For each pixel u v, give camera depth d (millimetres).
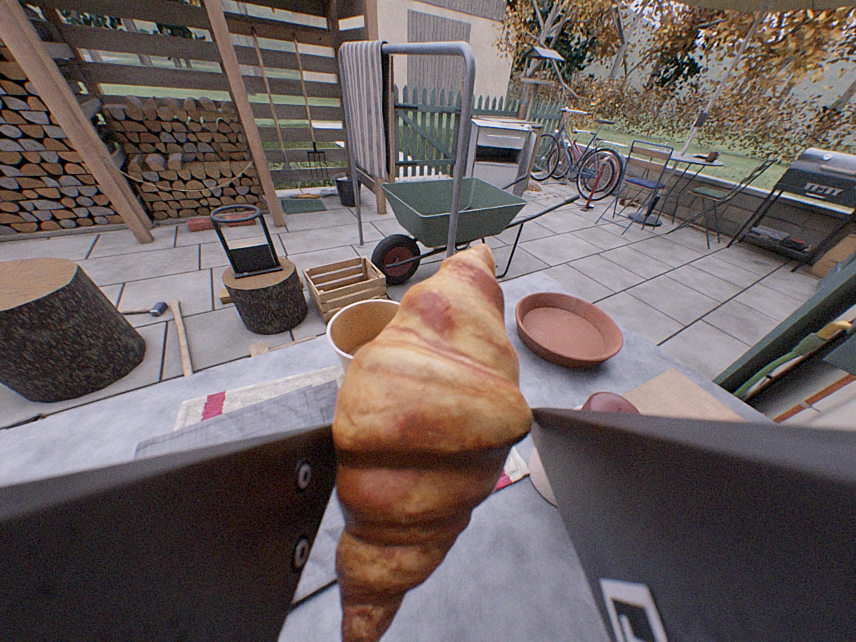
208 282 1839
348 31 2457
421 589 197
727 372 988
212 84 2417
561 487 73
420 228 1611
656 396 341
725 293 2351
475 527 228
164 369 1313
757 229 2975
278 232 2459
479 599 196
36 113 1757
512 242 2738
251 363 329
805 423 674
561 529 232
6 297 959
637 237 3141
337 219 2780
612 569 50
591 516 57
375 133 1497
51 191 1973
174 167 2220
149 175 2174
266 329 1509
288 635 176
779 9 2815
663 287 2333
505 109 4045
